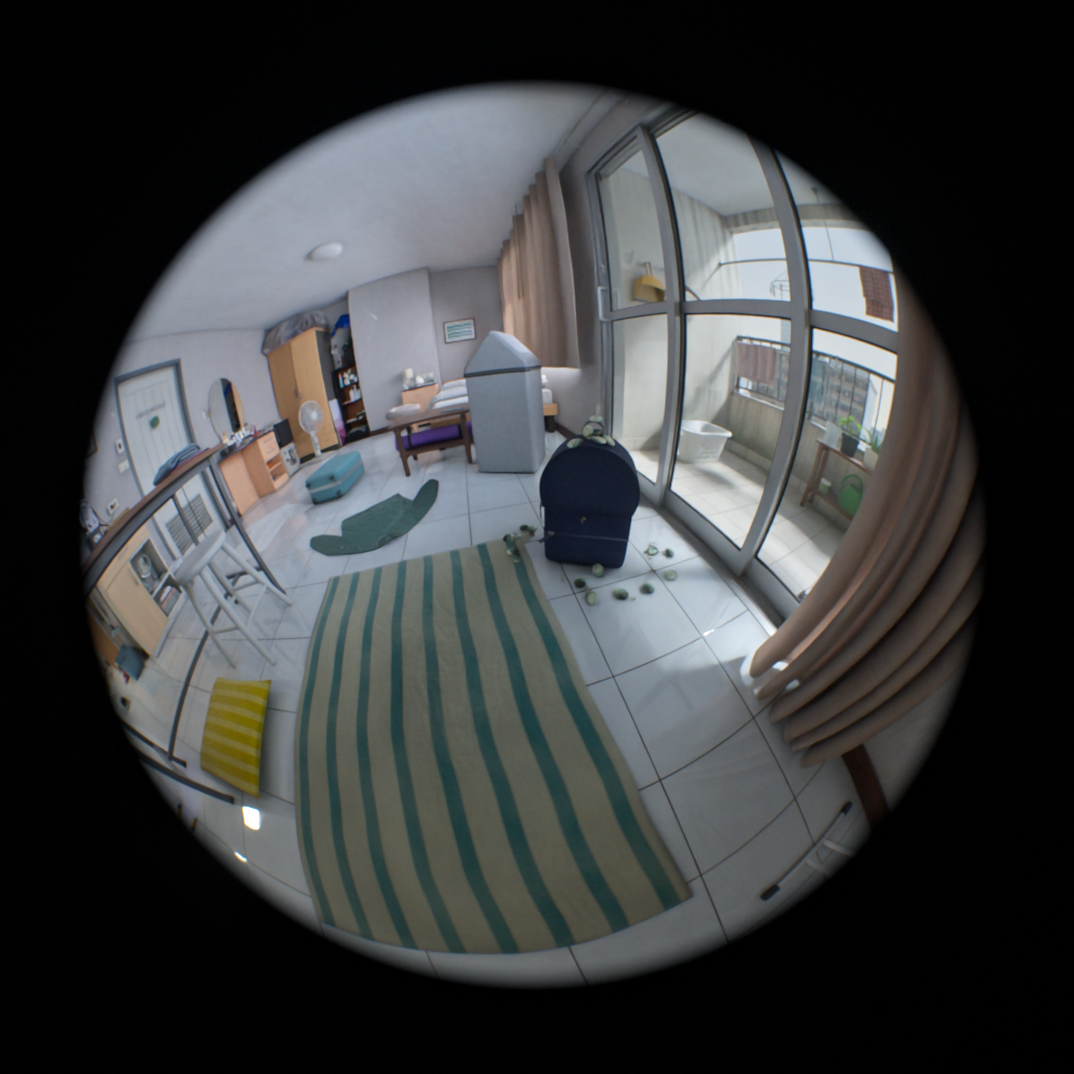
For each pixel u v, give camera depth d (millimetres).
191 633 512
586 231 790
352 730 448
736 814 214
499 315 2994
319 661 600
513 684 591
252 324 1189
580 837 271
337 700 509
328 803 257
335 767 348
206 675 388
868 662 156
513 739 474
